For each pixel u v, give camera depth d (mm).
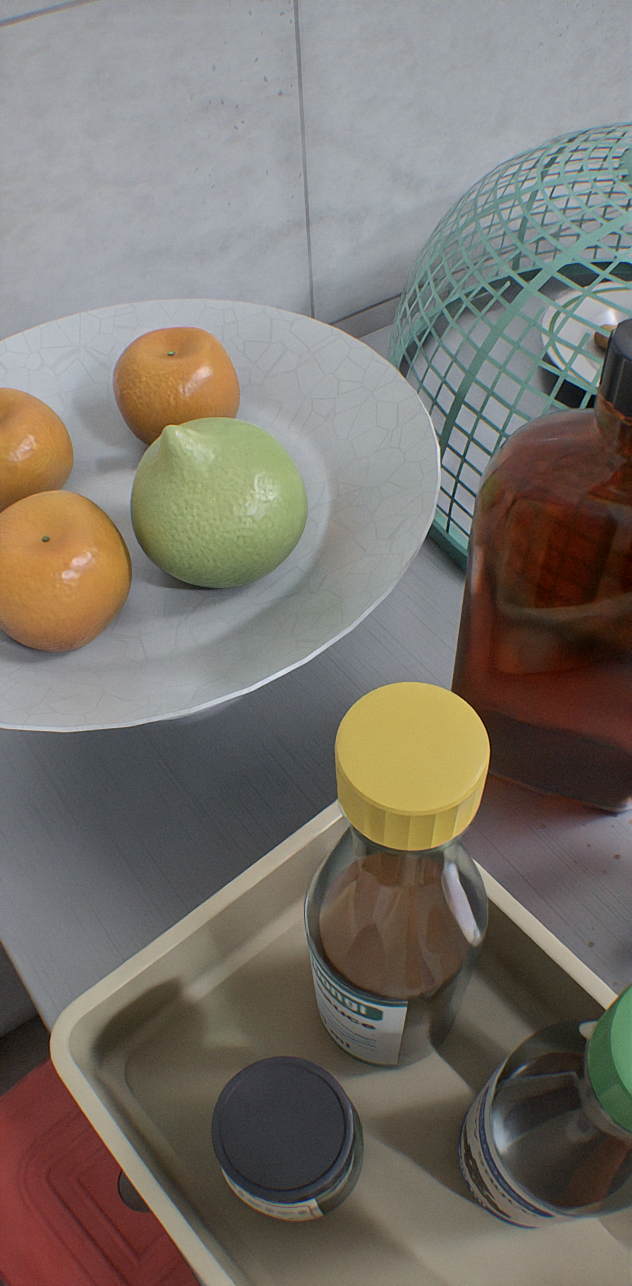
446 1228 267
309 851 319
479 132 576
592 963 326
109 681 315
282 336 430
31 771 394
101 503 393
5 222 426
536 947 287
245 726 405
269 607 343
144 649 335
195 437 313
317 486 388
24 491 364
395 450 373
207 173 478
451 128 559
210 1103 298
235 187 496
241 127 471
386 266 610
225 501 312
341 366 412
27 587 305
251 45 439
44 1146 551
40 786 389
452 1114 291
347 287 602
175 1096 300
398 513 347
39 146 410
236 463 316
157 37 406
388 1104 295
